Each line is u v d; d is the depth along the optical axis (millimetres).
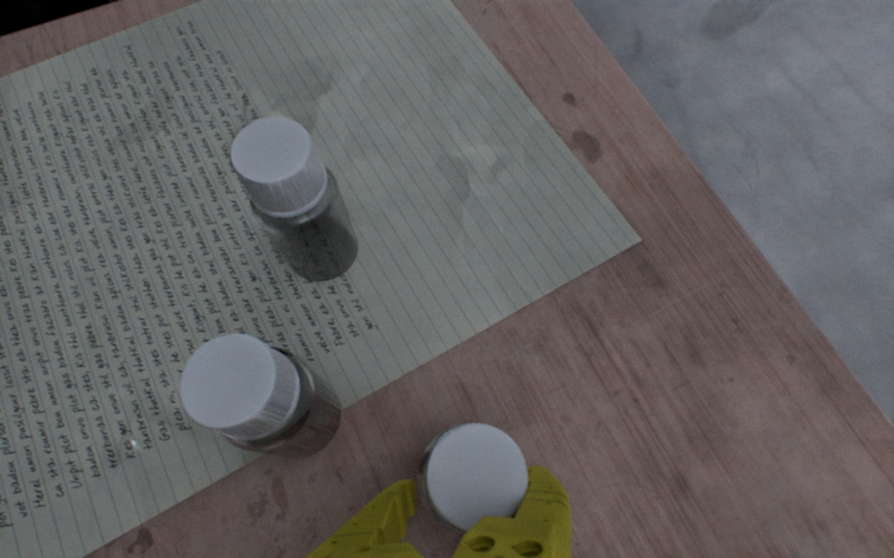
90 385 256
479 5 353
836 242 1262
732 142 1371
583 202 294
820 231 1273
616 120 317
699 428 249
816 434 248
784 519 234
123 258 282
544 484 158
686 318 270
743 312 271
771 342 265
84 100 322
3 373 259
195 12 349
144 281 277
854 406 253
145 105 320
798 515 235
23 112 318
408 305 272
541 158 306
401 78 328
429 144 309
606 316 270
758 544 231
